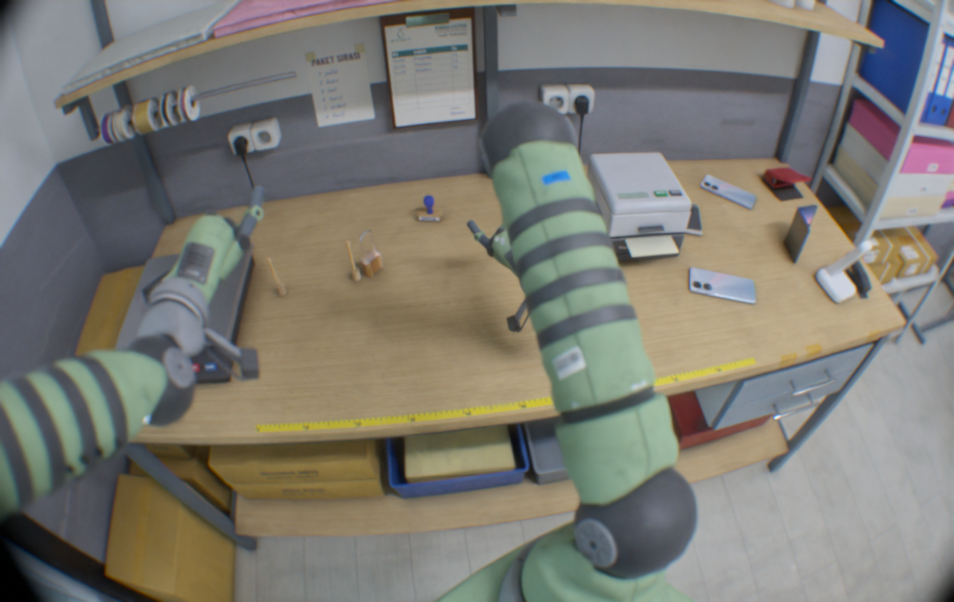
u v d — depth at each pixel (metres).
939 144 1.175
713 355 0.973
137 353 0.327
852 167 1.414
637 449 0.403
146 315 0.385
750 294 1.075
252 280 1.145
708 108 1.365
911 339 2.017
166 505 1.185
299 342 1.016
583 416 0.430
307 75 1.143
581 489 0.424
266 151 1.268
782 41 1.211
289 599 1.357
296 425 0.879
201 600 1.119
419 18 1.062
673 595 0.522
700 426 1.628
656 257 1.160
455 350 1.003
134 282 1.317
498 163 0.521
